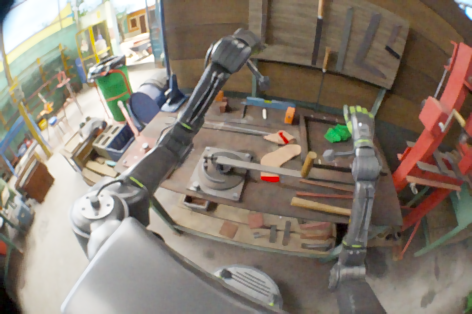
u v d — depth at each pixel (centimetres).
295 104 92.7
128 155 68.9
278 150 73.4
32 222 92.5
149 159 33.0
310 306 88.6
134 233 12.4
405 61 58.5
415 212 95.2
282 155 71.5
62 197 131.8
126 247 11.4
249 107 95.9
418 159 58.0
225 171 62.5
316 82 85.7
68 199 132.1
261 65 86.3
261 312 9.1
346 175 65.2
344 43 61.5
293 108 84.4
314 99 93.2
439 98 60.5
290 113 83.0
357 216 35.4
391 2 40.1
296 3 54.7
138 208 23.4
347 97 86.3
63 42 231.6
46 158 171.1
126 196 22.2
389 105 80.0
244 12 66.7
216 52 29.4
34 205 110.0
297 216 54.1
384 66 61.9
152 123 86.5
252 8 60.5
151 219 133.8
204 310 8.8
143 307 8.1
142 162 31.0
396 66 59.0
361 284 25.4
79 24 253.1
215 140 77.5
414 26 42.4
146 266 10.6
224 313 8.8
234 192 58.8
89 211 15.3
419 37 44.9
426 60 51.1
